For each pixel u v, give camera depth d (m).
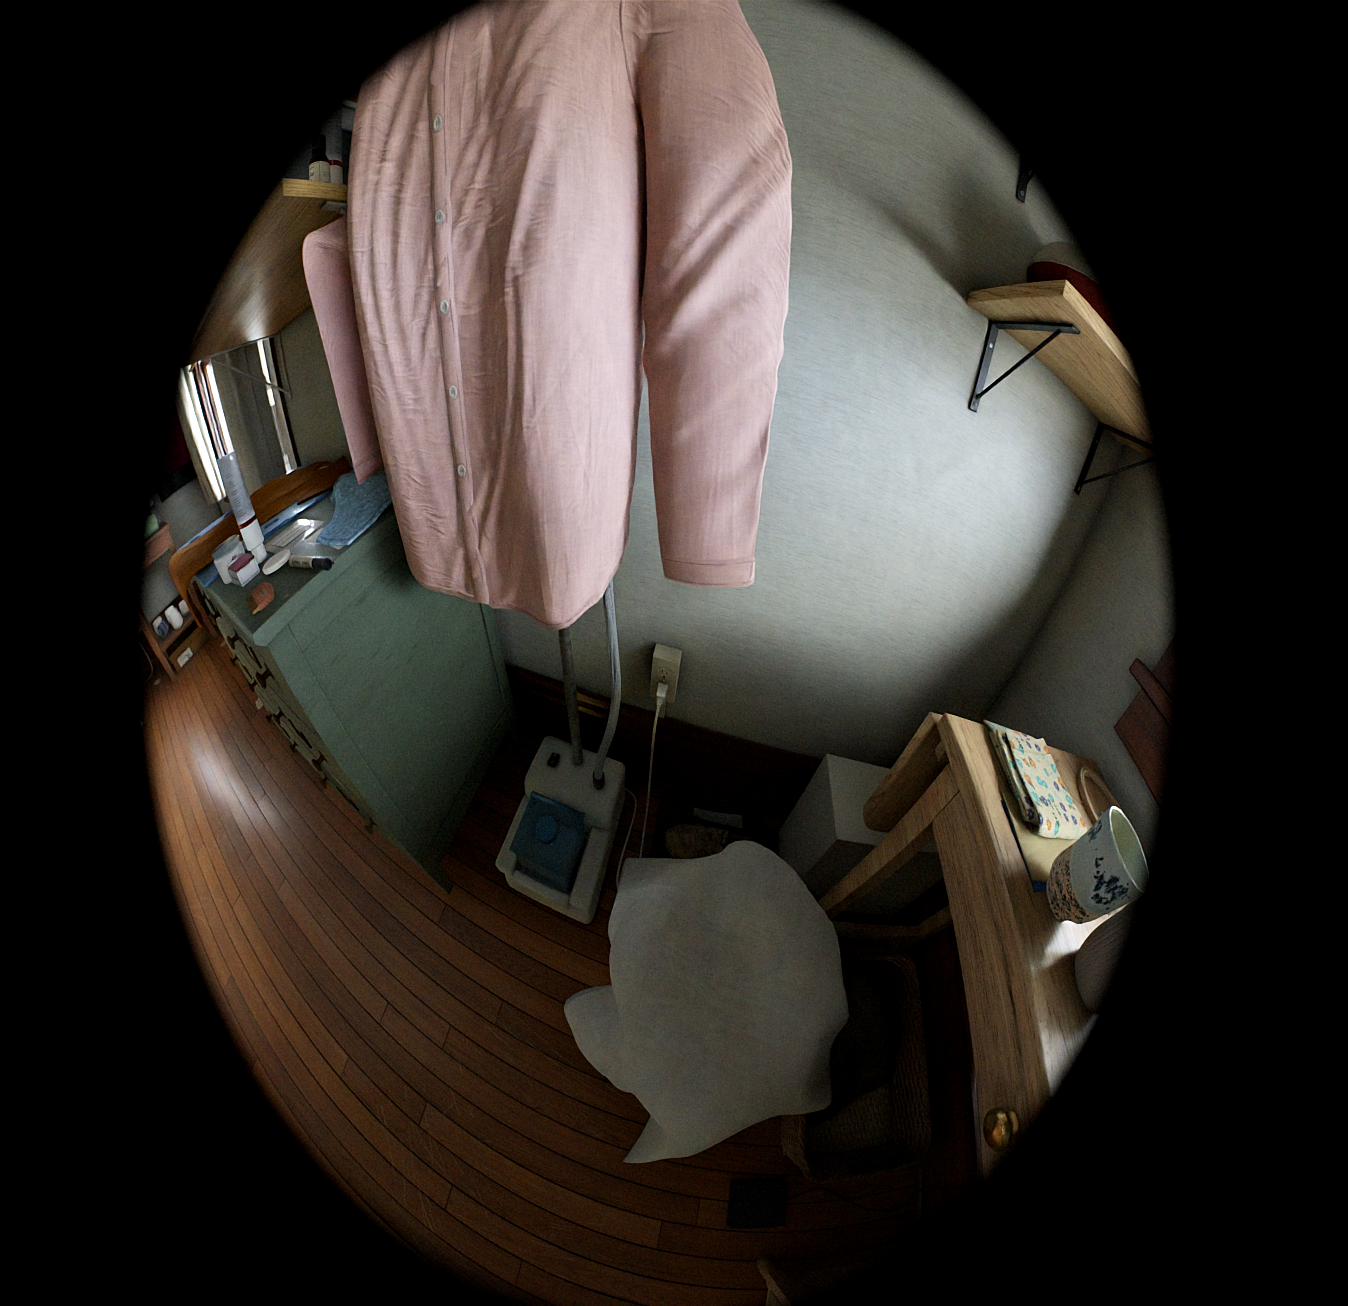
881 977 0.681
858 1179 0.357
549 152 0.145
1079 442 0.290
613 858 0.917
